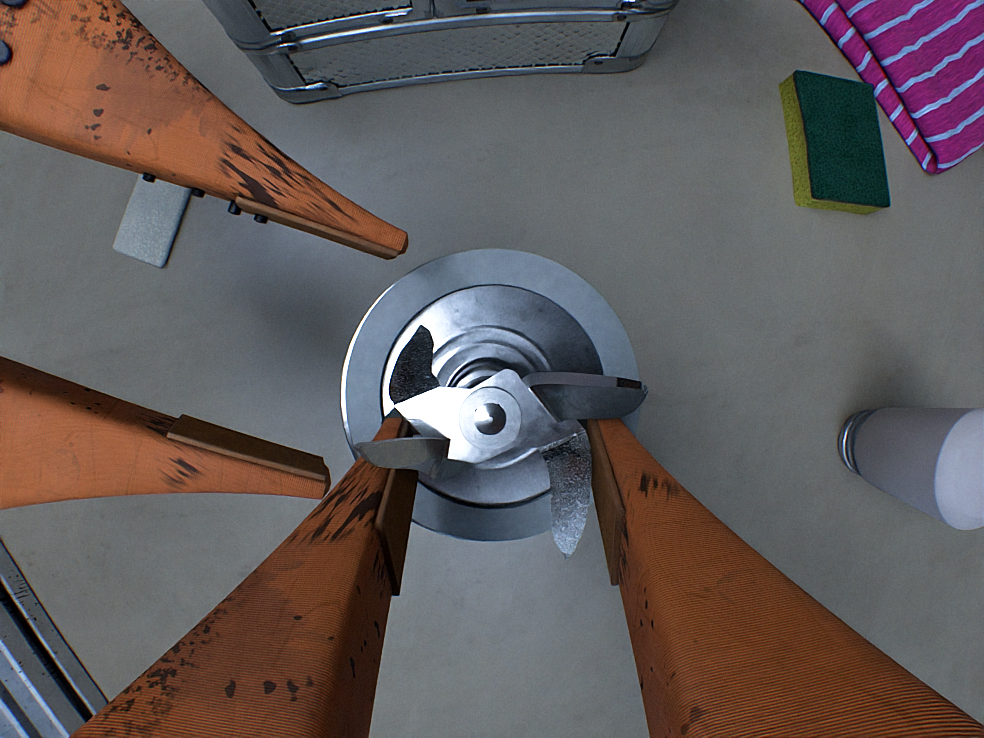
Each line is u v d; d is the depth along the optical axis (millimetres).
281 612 63
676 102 300
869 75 290
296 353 304
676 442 308
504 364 130
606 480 88
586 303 127
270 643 58
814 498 311
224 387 304
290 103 297
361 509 82
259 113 297
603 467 91
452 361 130
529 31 248
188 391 304
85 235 299
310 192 95
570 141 300
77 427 86
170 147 84
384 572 83
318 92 285
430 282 125
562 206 302
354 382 128
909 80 275
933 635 317
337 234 99
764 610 58
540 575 310
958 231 305
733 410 308
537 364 131
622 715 315
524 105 299
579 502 92
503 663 313
